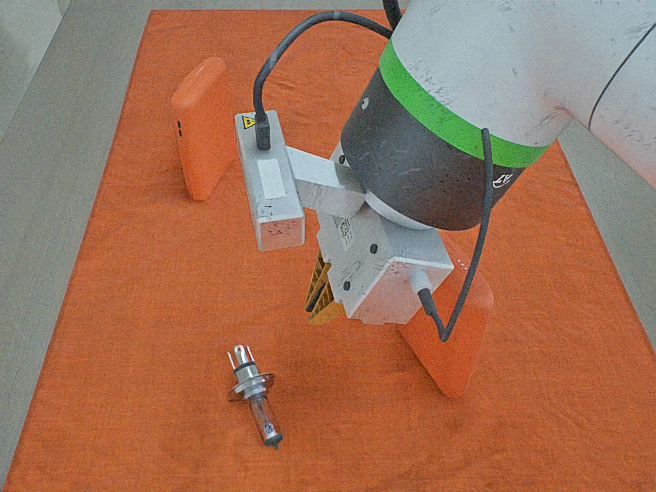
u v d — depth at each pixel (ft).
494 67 0.968
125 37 3.275
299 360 1.968
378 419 1.837
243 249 2.281
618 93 0.851
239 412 1.845
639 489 1.714
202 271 2.207
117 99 2.902
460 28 0.972
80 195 2.464
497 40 0.949
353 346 2.004
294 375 1.931
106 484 1.698
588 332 2.057
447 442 1.793
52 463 1.735
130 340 2.007
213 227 2.354
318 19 1.150
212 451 1.764
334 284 1.405
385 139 1.117
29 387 1.895
